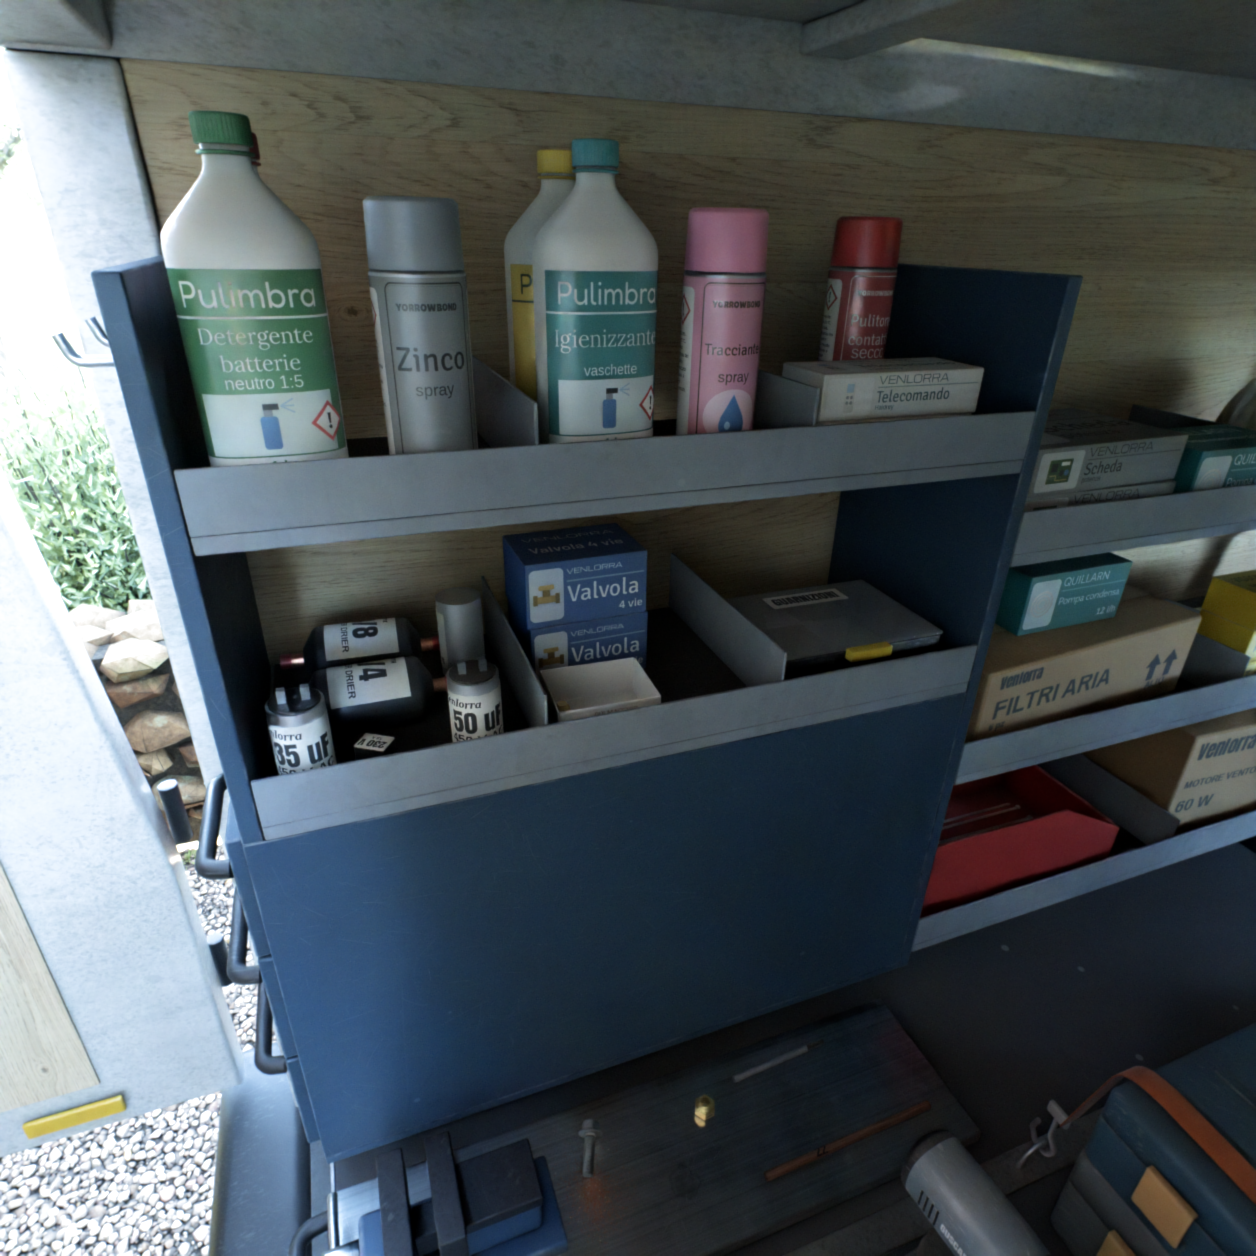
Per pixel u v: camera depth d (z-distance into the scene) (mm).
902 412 705
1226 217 1094
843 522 1036
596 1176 854
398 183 730
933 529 880
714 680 848
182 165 668
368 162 713
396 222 503
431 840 694
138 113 641
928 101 853
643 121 775
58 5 481
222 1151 1157
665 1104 926
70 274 664
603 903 806
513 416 630
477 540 946
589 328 570
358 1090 796
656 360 908
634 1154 875
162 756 2329
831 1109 924
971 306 784
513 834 724
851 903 962
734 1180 853
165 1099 1165
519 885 754
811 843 884
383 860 685
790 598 923
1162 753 1210
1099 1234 782
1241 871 1332
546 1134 892
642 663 863
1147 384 1209
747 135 816
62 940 996
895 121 862
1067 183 978
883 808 904
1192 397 1259
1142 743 1241
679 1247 796
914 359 755
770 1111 921
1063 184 977
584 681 800
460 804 689
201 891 2306
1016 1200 869
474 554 955
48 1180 1605
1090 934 1204
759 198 854
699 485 637
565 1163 865
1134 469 844
